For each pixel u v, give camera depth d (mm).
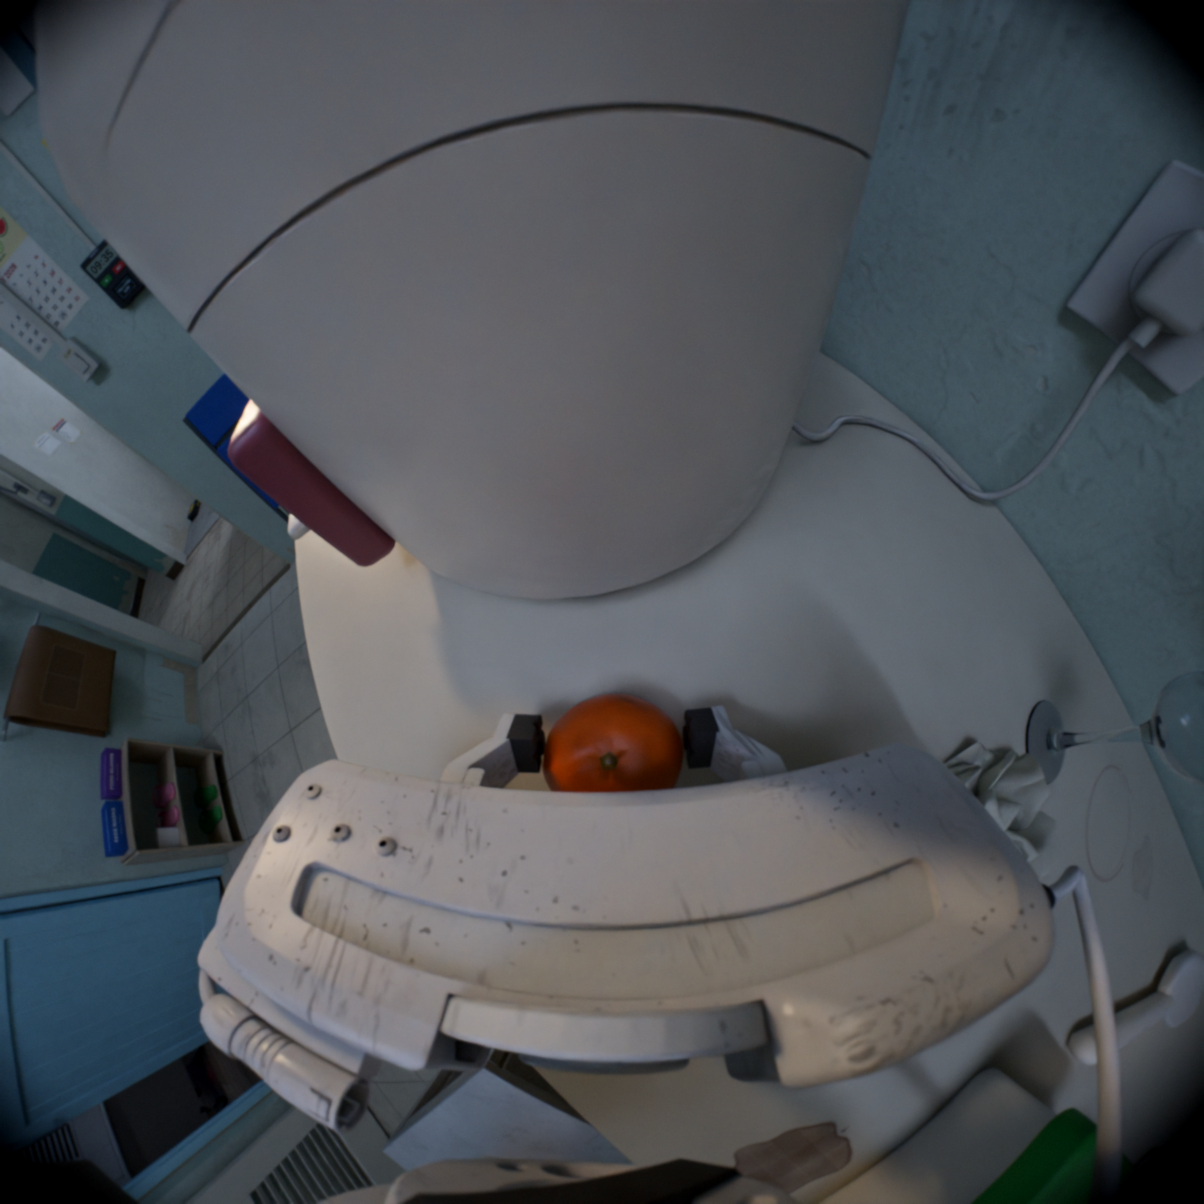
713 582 168
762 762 91
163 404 499
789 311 52
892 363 181
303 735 998
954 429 161
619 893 53
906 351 162
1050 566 118
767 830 61
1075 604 102
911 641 136
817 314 59
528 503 89
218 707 1110
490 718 159
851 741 126
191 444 660
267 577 1349
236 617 1298
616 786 108
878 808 56
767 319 52
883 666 136
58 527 908
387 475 78
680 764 119
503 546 109
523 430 66
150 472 1499
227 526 1673
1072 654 94
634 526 107
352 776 83
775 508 179
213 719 1088
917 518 161
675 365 57
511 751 118
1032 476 102
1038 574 123
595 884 56
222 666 1200
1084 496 77
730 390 67
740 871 53
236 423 749
